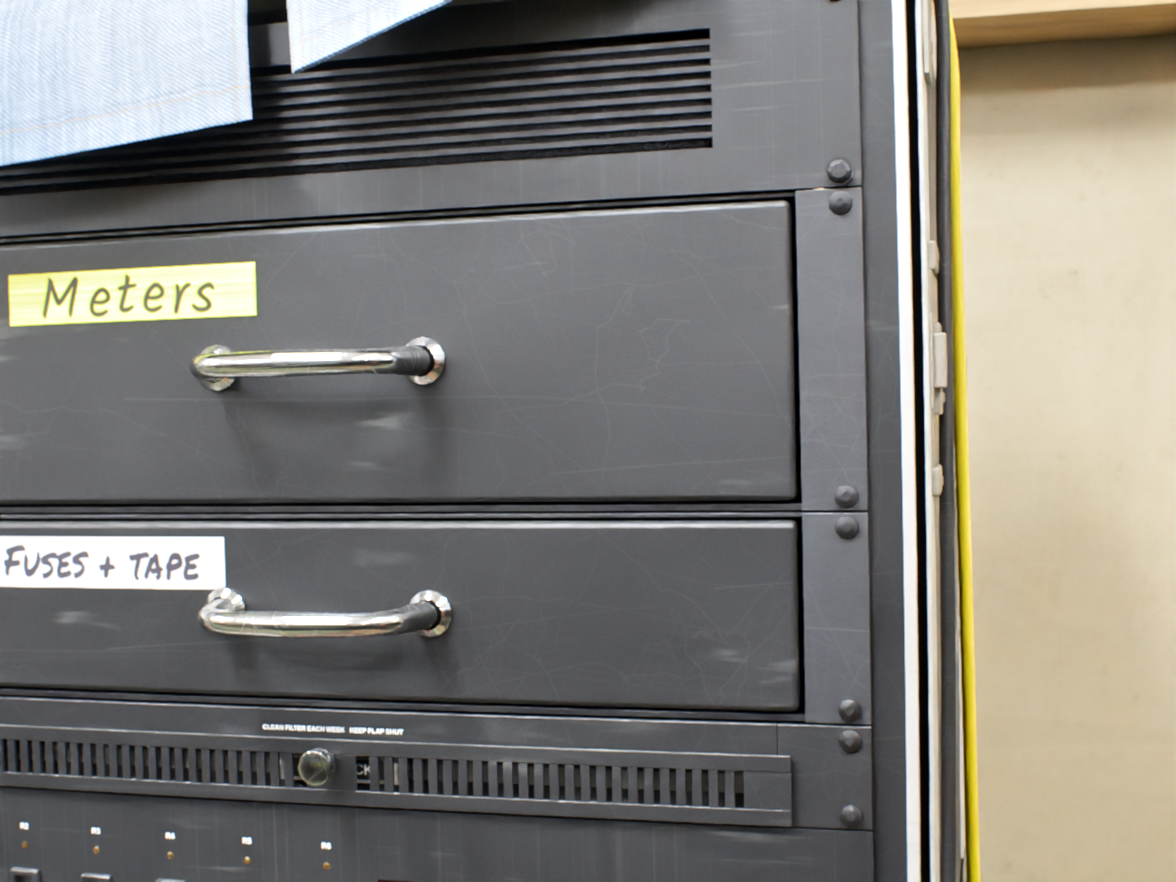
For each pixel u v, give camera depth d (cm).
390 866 69.2
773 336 63.8
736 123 64.1
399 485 68.2
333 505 69.8
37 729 73.2
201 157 70.4
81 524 72.5
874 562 63.6
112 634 72.2
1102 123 146.0
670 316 64.9
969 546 72.1
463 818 68.3
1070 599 148.4
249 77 70.8
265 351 65.0
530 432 66.6
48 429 72.6
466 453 67.4
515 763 70.8
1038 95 147.4
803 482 63.9
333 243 68.6
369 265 68.2
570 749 66.5
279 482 69.7
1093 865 148.7
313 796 69.7
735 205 64.1
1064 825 149.3
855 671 63.7
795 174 63.5
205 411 70.5
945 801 63.7
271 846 70.7
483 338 67.0
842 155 63.0
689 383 64.8
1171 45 144.1
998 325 149.2
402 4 63.3
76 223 72.1
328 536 69.2
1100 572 147.6
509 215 66.8
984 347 149.6
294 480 69.5
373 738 69.2
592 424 65.9
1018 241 148.4
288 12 66.2
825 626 63.9
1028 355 148.6
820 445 63.7
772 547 64.1
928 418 62.3
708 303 64.4
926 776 62.8
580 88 65.7
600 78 65.5
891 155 62.8
